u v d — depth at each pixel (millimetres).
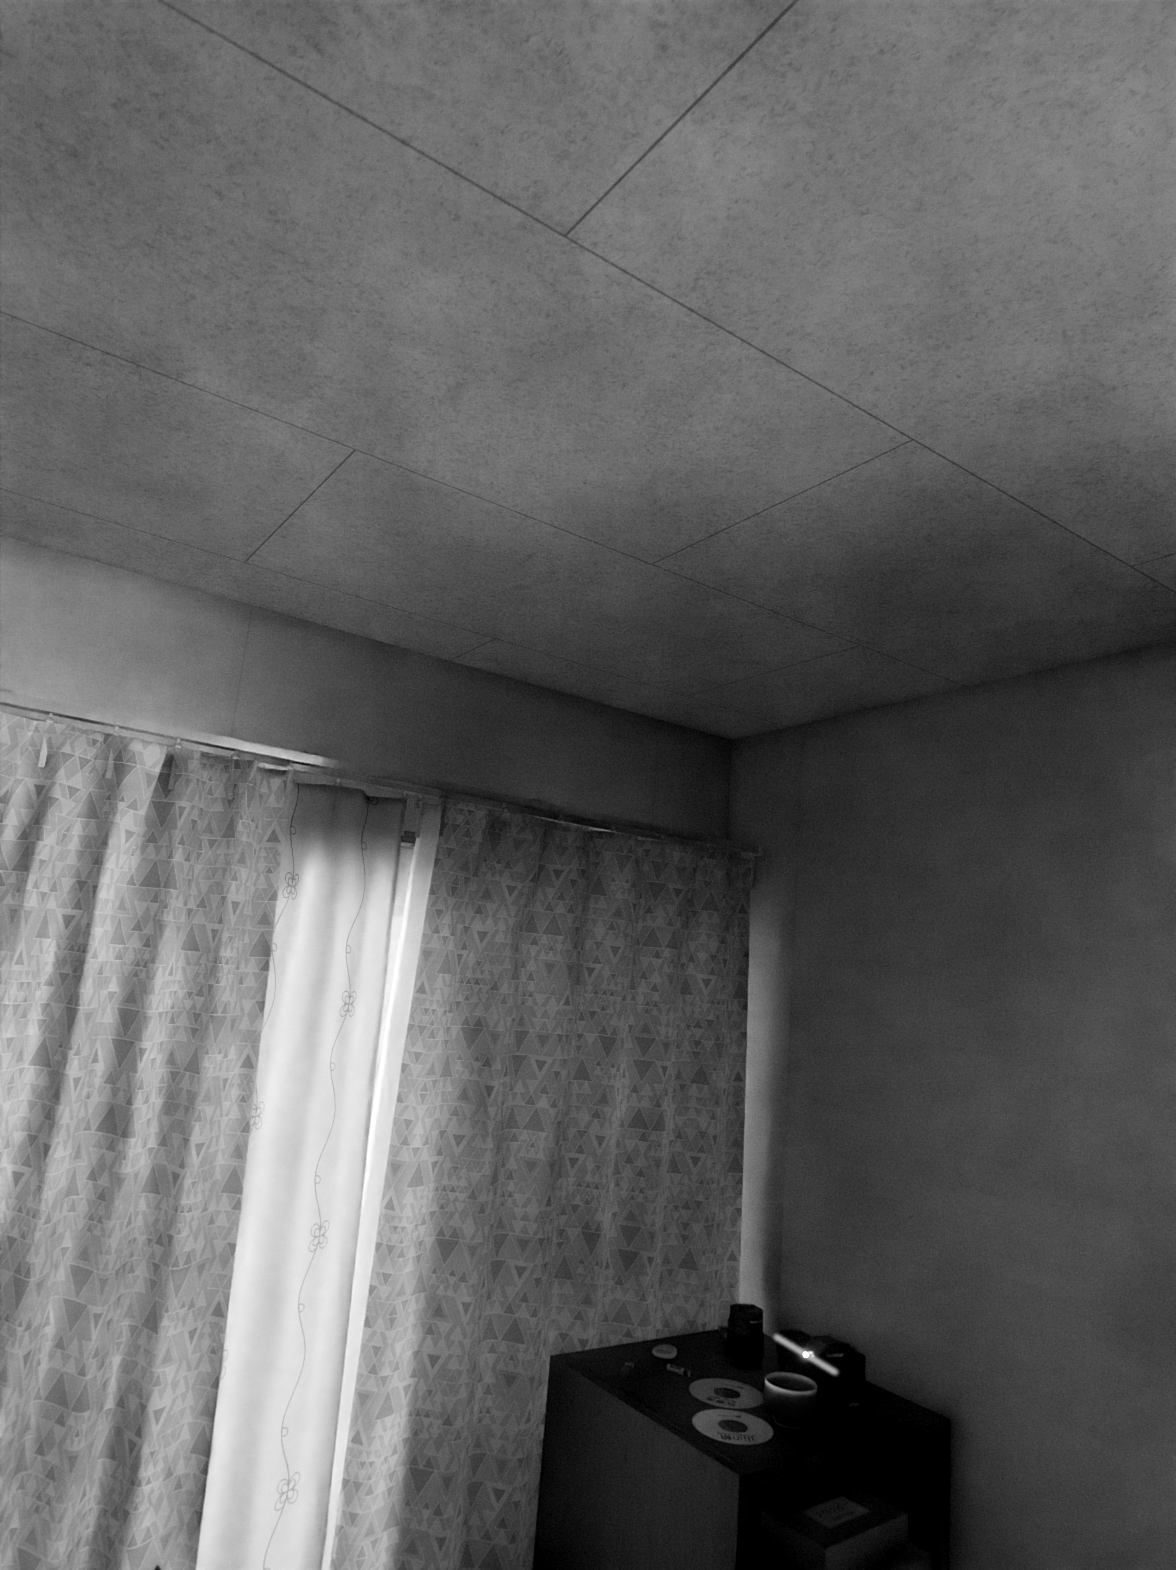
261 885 1588
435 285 905
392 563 1526
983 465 1122
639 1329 1862
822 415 1053
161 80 717
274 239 865
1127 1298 1449
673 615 1639
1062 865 1651
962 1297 1655
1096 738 1643
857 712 2078
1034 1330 1549
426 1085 1679
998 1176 1643
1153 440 1048
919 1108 1786
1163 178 728
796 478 1183
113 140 773
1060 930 1633
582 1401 1637
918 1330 1709
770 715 2157
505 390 1056
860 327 913
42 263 920
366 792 1835
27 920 1356
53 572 1578
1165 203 749
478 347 988
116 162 795
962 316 888
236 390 1098
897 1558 1528
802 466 1155
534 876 1833
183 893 1494
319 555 1519
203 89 721
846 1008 1960
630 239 830
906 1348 1721
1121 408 999
